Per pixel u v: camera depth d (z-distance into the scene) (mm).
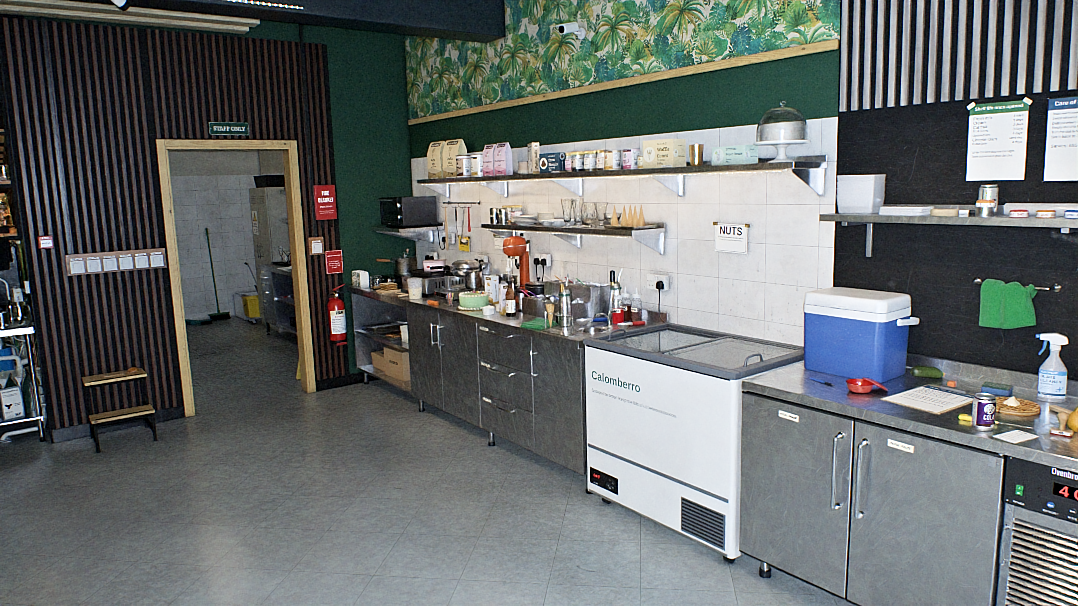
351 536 3621
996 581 2294
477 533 3620
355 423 5386
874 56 3094
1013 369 2801
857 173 3224
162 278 5427
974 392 2721
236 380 6717
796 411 2798
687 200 4037
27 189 4850
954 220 2671
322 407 5807
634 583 3123
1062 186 2597
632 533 3574
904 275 3107
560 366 4011
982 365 2876
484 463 4539
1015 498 2209
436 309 5045
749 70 3612
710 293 3983
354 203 6313
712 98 3816
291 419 5520
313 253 6108
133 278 5317
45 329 4999
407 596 3071
